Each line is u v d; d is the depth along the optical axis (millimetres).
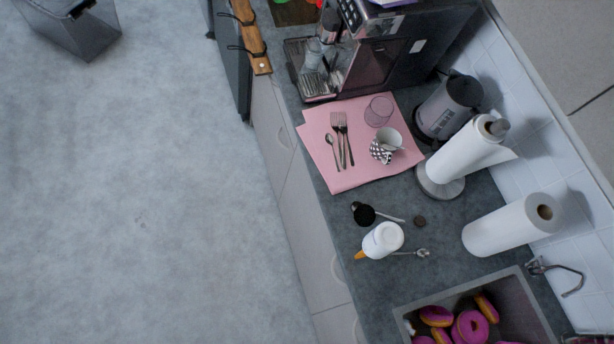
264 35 1365
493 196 1244
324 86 1285
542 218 950
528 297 1120
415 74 1291
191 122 2174
